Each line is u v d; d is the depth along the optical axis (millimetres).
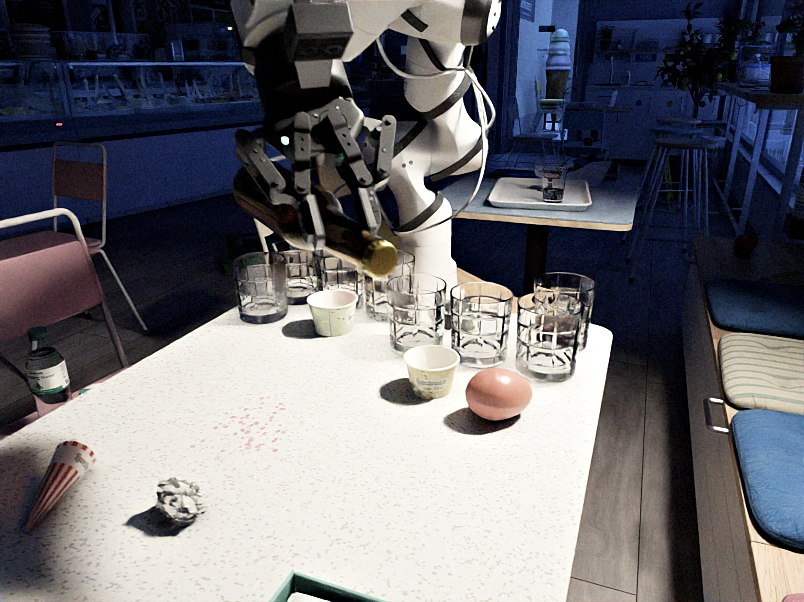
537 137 5913
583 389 745
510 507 546
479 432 659
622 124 6995
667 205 4988
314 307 876
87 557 493
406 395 734
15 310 1218
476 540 509
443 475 590
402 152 1170
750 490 981
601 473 1768
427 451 627
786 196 2772
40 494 541
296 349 856
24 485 579
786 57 2619
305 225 455
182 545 505
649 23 7003
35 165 4156
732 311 1642
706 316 1754
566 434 654
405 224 1237
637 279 3370
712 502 1315
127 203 4775
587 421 678
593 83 7438
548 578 470
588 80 7476
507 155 8065
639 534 1536
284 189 461
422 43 1018
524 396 661
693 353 2034
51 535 517
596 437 1939
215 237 4267
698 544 1503
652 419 2036
